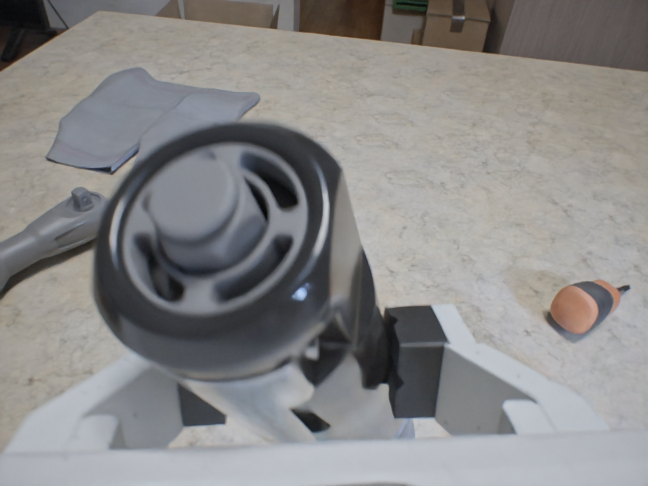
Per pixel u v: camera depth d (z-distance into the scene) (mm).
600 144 613
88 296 368
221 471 54
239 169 59
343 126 600
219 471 54
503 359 86
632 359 359
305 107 632
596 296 353
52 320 349
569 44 1905
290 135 58
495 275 417
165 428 90
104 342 338
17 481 52
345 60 766
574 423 71
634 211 505
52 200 452
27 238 364
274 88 669
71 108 588
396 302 386
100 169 493
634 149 609
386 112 638
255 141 59
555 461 55
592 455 56
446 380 93
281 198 61
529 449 57
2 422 290
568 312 358
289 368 55
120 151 516
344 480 52
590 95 730
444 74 751
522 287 408
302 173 55
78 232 385
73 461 55
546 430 70
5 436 284
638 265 440
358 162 539
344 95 668
